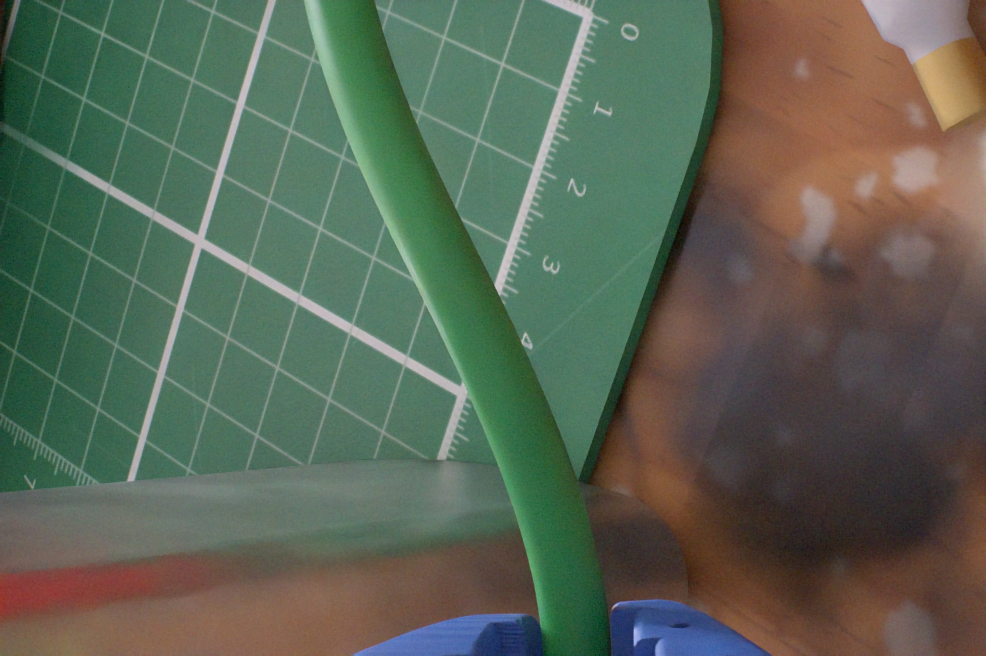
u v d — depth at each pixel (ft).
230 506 0.788
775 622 0.886
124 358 1.084
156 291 1.070
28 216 1.123
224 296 1.043
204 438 1.053
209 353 1.050
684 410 0.906
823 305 0.867
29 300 1.124
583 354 0.924
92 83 1.093
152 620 0.674
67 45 1.104
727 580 0.898
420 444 0.976
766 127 0.883
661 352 0.914
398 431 0.983
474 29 0.953
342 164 0.998
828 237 0.868
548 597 0.638
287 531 0.760
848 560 0.866
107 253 1.089
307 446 1.015
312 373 1.012
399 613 0.755
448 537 0.798
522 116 0.939
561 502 0.631
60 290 1.110
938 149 0.838
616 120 0.911
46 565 0.672
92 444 1.099
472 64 0.954
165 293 1.066
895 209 0.850
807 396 0.872
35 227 1.120
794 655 0.881
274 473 0.891
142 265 1.075
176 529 0.741
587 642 0.639
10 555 0.677
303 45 1.011
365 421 0.994
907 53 0.812
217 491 0.820
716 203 0.894
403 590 0.761
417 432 0.977
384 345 0.986
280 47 1.019
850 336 0.860
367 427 0.993
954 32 0.802
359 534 0.773
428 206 0.624
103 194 1.090
